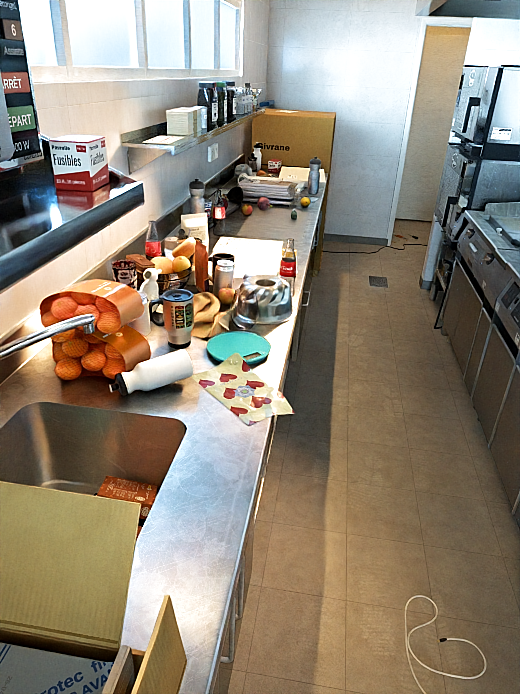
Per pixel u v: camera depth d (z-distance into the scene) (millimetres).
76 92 1526
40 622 634
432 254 4318
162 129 2263
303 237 2527
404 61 4731
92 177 663
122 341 1320
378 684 1560
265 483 2294
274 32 4780
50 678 589
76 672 596
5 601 642
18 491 665
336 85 4905
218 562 853
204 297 1752
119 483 1253
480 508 2217
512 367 2170
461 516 2172
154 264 1722
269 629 1698
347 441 2580
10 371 1319
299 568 1911
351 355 3364
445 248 4043
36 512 657
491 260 2653
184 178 2684
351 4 4591
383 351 3432
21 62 609
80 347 1304
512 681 1585
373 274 4736
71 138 663
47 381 1307
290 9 4677
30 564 646
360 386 3037
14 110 601
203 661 710
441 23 4551
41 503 658
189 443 1117
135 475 1300
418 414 2812
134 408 1221
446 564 1955
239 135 3970
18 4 592
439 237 4245
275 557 1949
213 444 1118
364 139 5087
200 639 737
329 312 3948
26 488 664
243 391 1303
